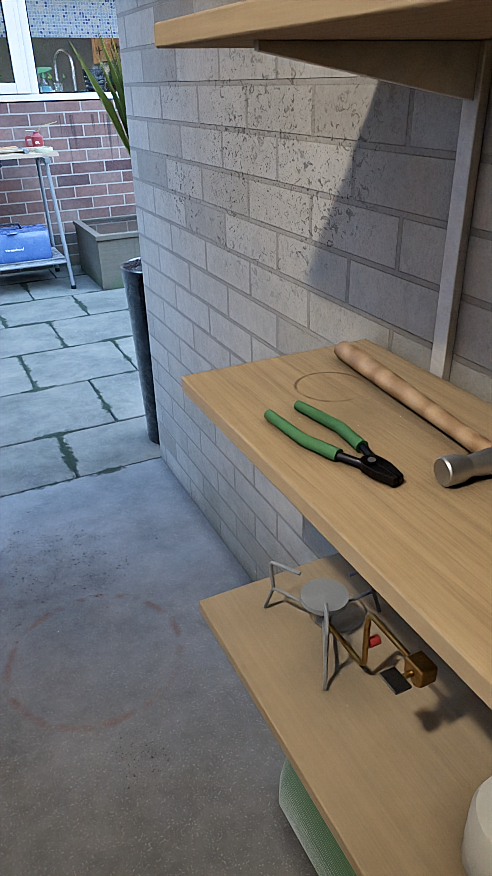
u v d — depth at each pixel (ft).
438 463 1.944
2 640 4.966
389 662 2.951
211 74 4.007
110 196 14.928
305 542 4.348
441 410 2.234
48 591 5.436
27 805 3.823
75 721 4.321
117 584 5.495
